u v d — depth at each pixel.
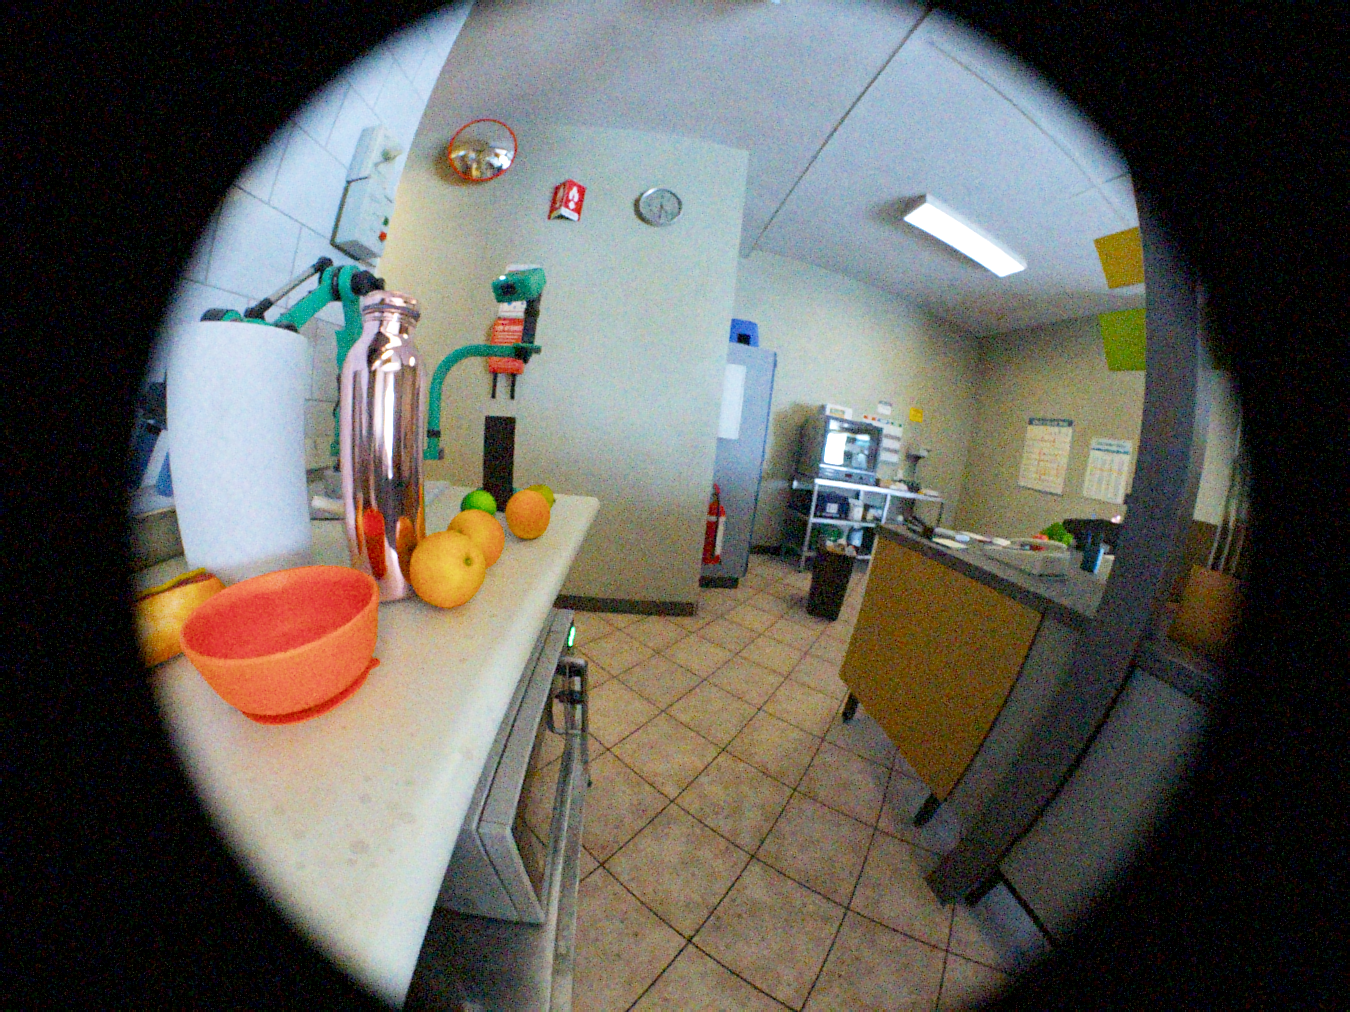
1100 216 1.004
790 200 2.083
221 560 0.142
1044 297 2.130
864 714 1.383
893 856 0.716
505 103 1.102
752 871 0.709
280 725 0.103
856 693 1.201
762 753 1.160
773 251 2.925
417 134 1.158
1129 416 1.781
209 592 0.122
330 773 0.096
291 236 0.366
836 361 3.331
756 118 1.259
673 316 1.760
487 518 0.330
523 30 0.679
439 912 0.260
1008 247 1.753
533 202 1.466
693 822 0.861
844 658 1.319
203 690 0.090
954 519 4.044
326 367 0.592
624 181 1.511
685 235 1.649
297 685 0.105
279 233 0.335
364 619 0.146
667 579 2.117
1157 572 0.313
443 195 1.346
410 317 0.219
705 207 1.616
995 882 0.476
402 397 0.221
